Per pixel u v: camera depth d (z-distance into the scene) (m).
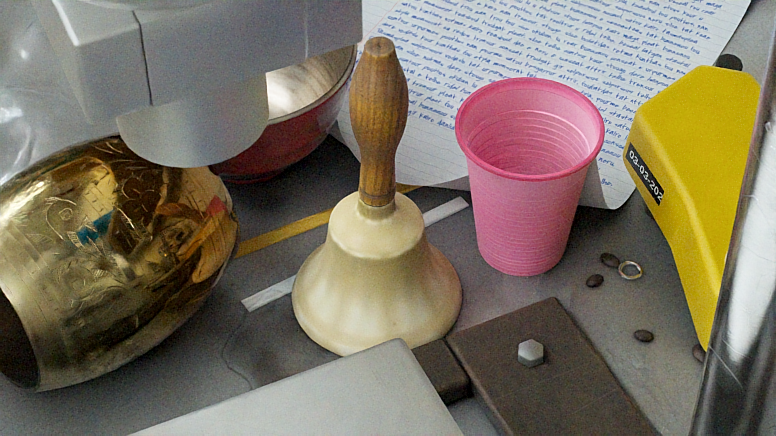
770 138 0.434
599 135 0.719
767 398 0.506
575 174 0.713
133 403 0.709
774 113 0.428
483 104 0.745
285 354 0.730
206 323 0.744
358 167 0.821
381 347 0.625
